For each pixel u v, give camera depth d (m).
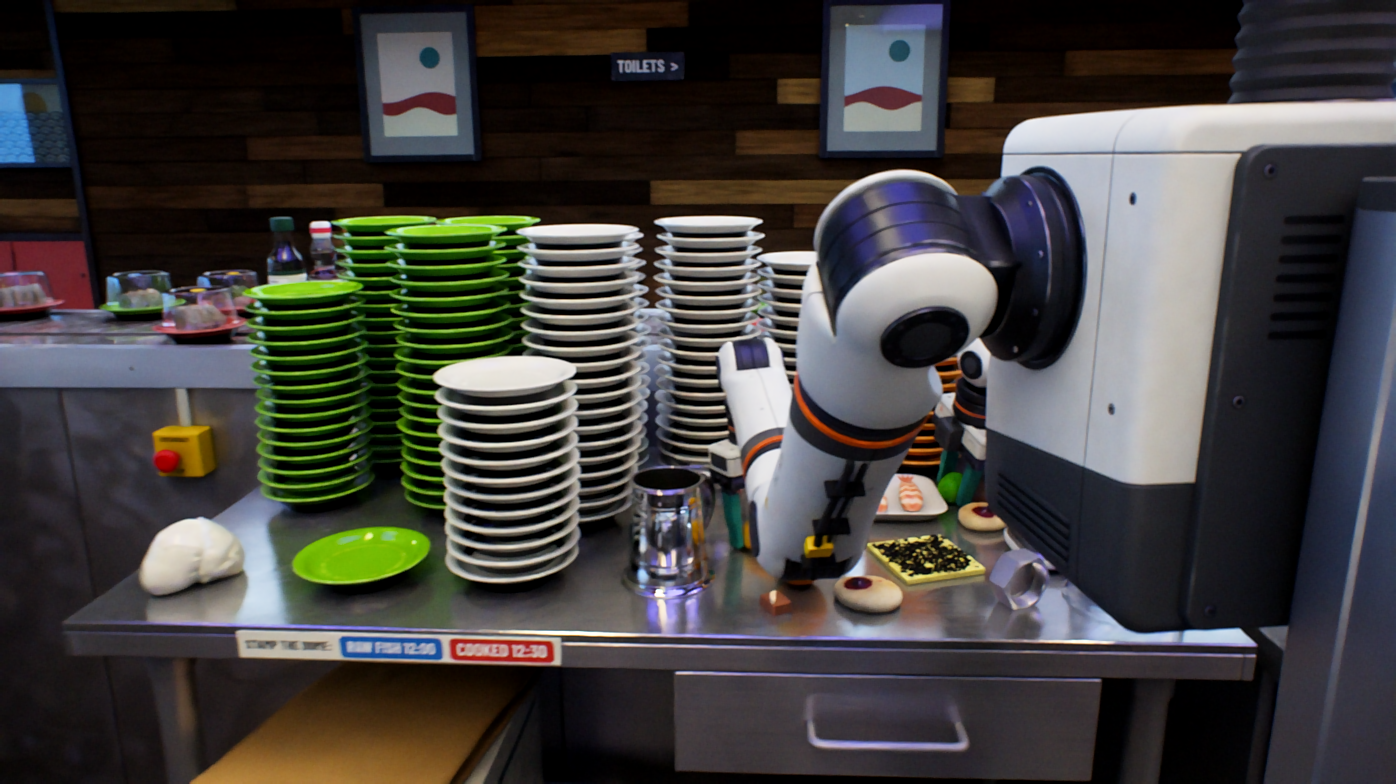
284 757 1.024
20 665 1.690
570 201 3.808
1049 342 0.503
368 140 3.763
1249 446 0.437
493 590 1.000
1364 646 0.405
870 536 1.143
